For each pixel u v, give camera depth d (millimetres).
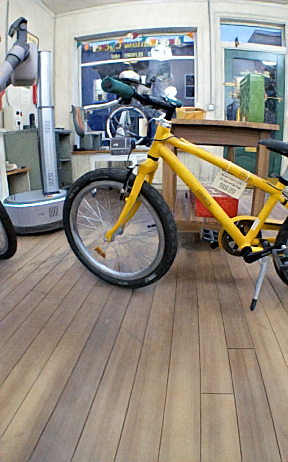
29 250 1401
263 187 732
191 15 2672
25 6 2218
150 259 1292
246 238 848
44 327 778
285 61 2687
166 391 556
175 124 1099
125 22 2840
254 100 1008
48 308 882
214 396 527
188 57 3062
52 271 1162
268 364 605
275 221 849
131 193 774
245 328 764
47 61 1408
